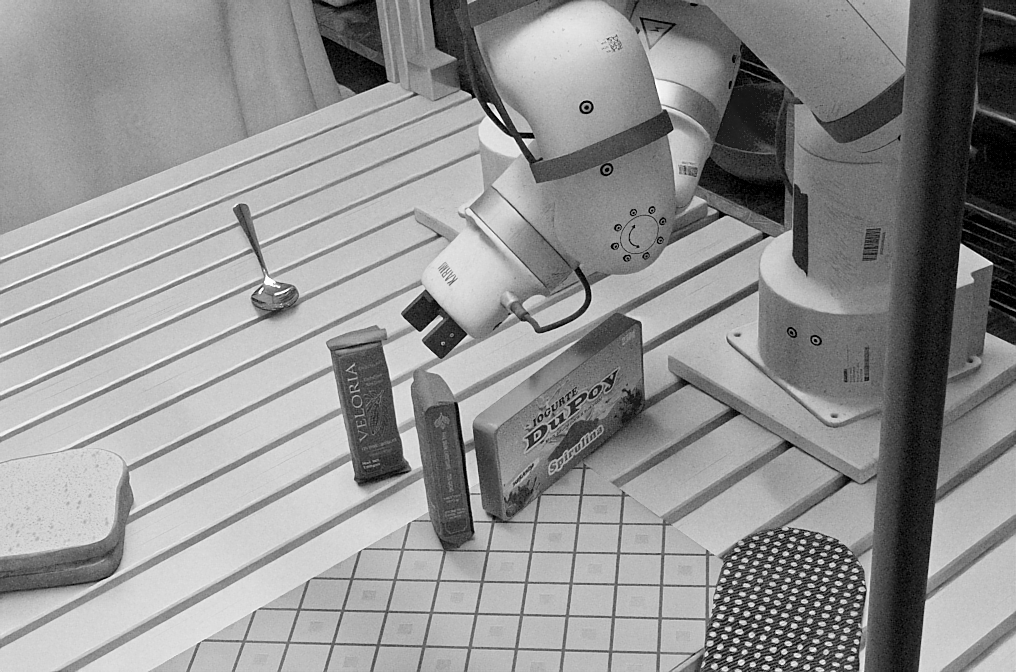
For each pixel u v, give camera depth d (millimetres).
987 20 2012
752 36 769
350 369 939
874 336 960
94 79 2040
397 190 1336
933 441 439
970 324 1006
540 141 858
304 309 1182
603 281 1178
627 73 837
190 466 1025
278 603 903
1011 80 1886
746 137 2514
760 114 2523
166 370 1127
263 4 2251
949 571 884
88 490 964
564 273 942
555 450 962
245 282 1225
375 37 3168
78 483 971
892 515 456
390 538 943
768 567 888
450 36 2893
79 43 1990
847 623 845
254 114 2323
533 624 869
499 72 871
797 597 866
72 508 952
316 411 1066
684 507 950
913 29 372
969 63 372
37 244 1313
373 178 1360
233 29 2236
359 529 955
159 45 2041
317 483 998
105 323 1191
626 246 887
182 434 1057
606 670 834
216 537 961
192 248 1281
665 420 1022
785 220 2133
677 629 856
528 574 905
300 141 1446
